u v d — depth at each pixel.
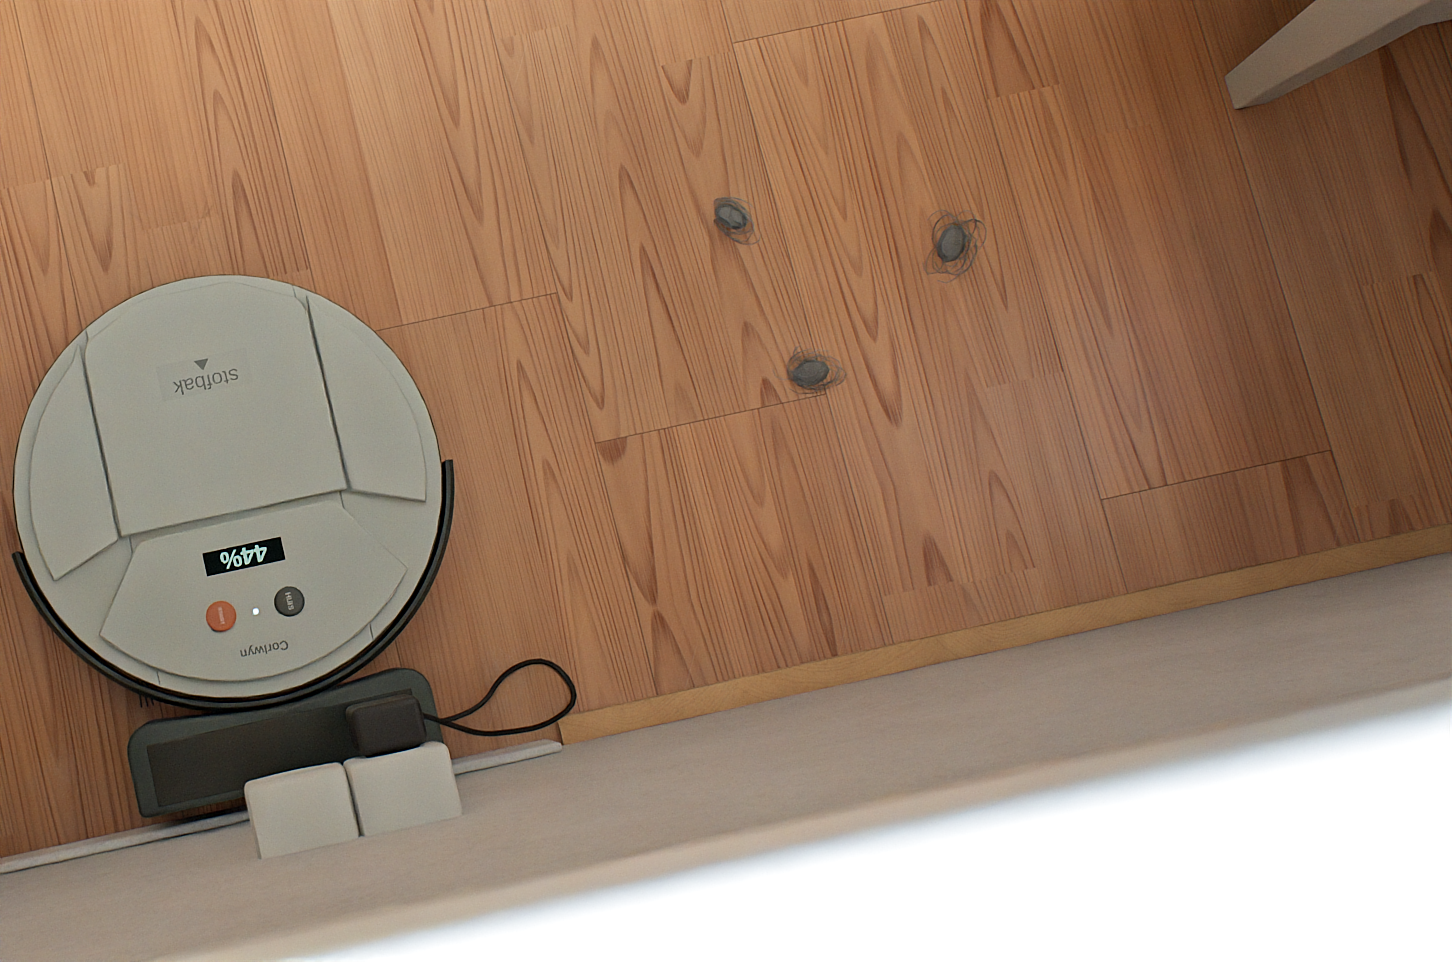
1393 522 1.406
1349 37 1.301
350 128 1.455
